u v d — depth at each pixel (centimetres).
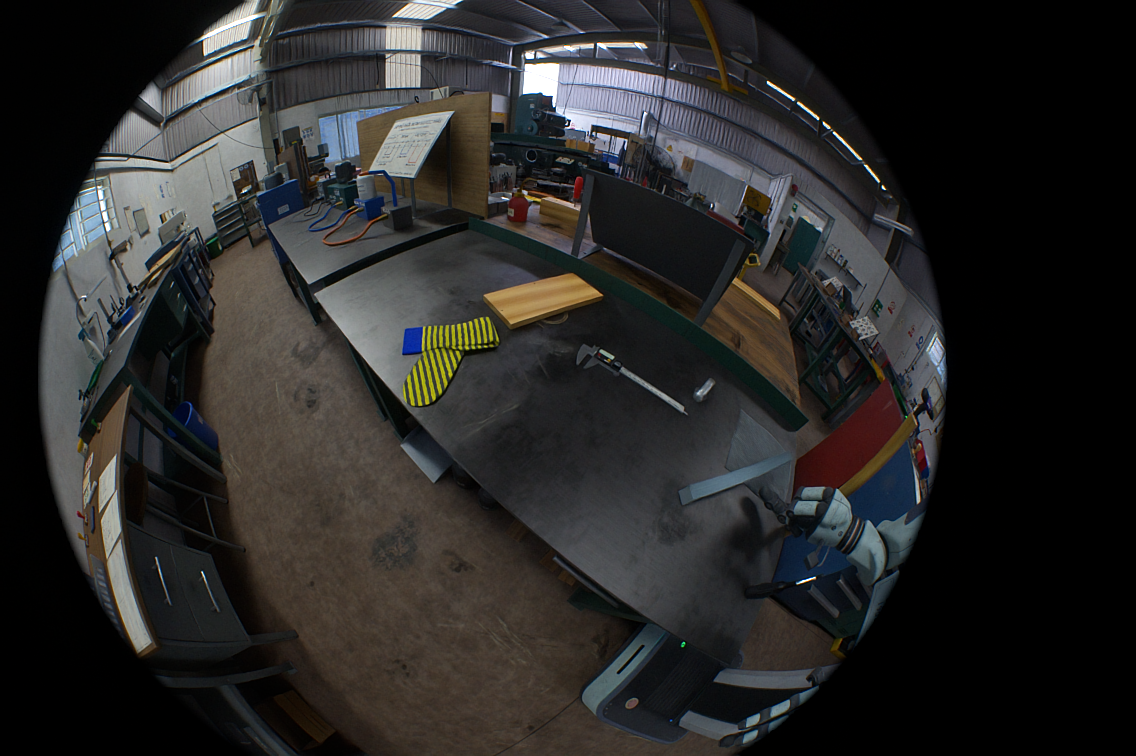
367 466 114.3
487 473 36.4
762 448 37.7
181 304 118.5
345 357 155.9
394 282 65.9
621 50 337.2
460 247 79.6
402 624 72.3
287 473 106.7
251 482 99.9
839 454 61.9
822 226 287.5
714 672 32.4
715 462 36.8
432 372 46.9
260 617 58.3
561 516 32.7
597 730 35.9
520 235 76.7
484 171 82.1
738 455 37.2
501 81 506.4
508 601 81.5
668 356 52.7
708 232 43.3
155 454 78.0
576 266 69.7
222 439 111.5
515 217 90.7
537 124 435.7
